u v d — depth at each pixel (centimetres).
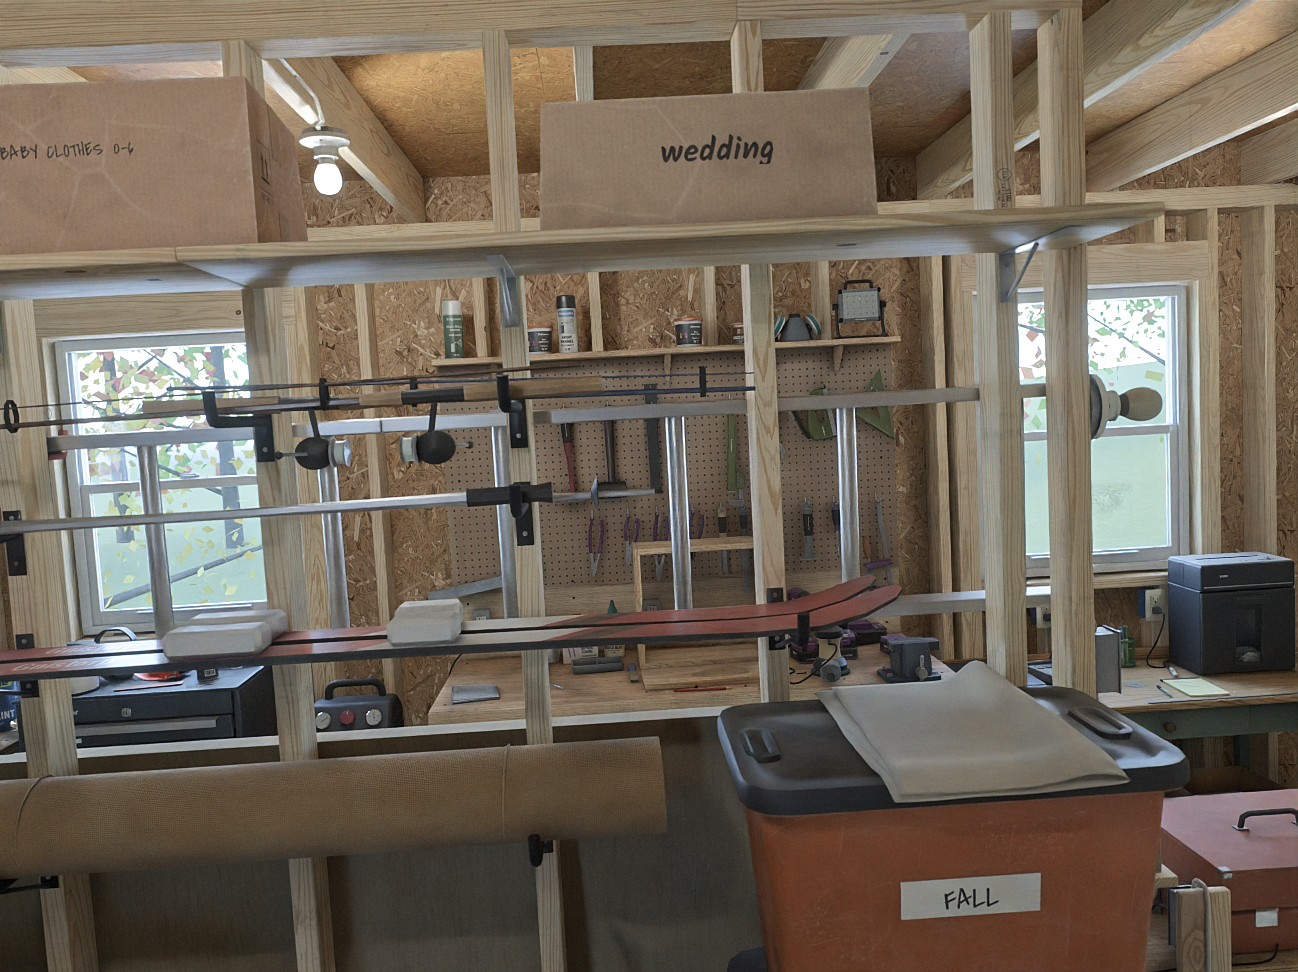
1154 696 336.0
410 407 377.6
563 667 351.0
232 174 136.4
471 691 322.0
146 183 136.0
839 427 183.6
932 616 390.3
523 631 157.2
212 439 176.2
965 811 136.7
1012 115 168.2
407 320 375.2
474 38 166.5
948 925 140.0
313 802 155.8
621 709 306.8
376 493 365.5
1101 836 138.1
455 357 353.6
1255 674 354.6
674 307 379.3
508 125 164.7
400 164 327.9
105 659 153.0
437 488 380.3
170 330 358.0
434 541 381.7
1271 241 373.4
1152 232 372.6
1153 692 340.4
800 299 381.2
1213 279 373.5
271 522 167.7
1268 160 368.9
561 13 163.7
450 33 163.8
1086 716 158.0
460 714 304.7
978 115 173.4
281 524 167.8
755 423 170.3
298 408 149.1
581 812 157.0
